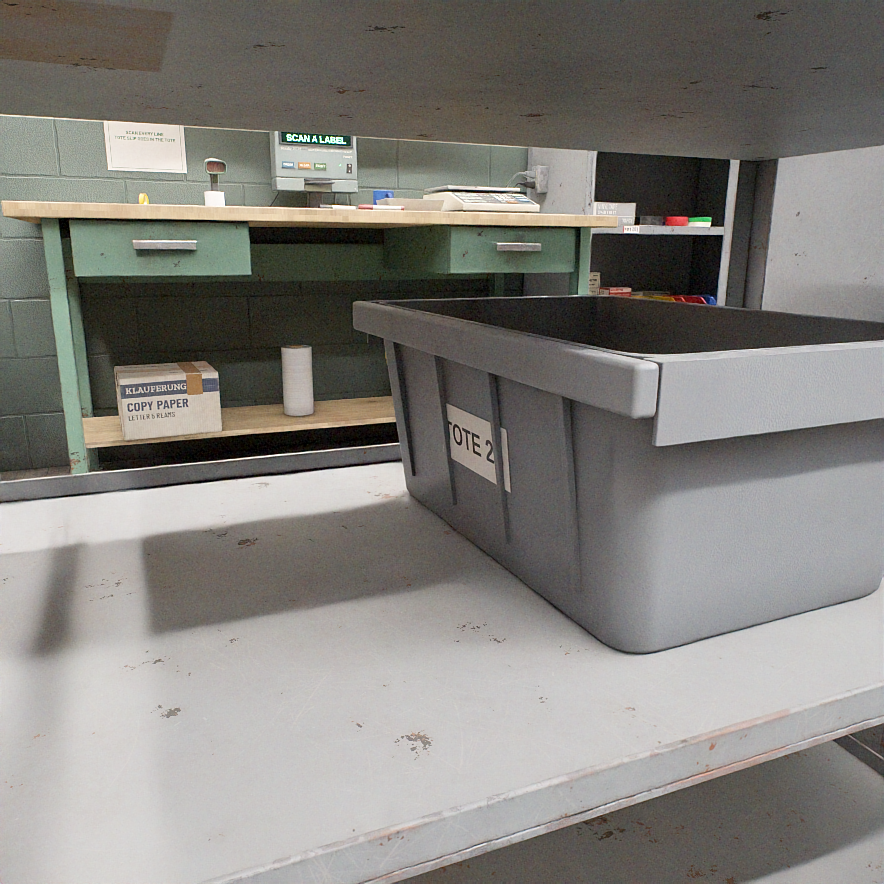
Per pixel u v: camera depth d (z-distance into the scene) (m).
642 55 0.460
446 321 0.583
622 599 0.470
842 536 0.526
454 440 0.647
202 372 2.412
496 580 0.594
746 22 0.391
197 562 0.624
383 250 2.984
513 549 0.588
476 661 0.479
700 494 0.452
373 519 0.724
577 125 0.730
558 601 0.538
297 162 2.669
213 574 0.601
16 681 0.453
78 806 0.353
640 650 0.482
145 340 2.780
